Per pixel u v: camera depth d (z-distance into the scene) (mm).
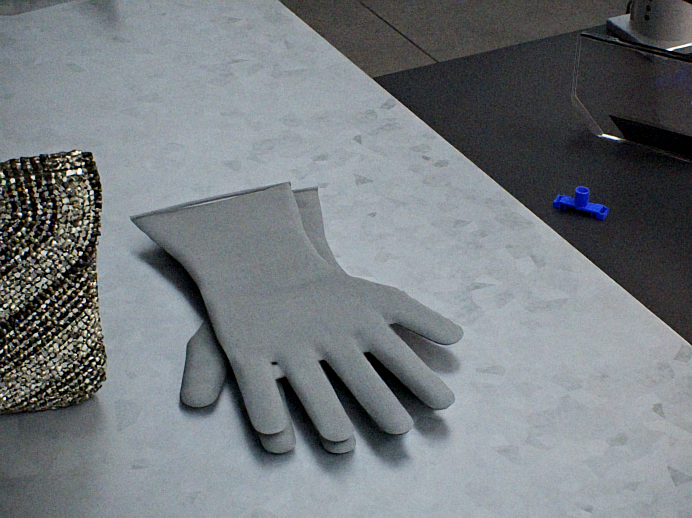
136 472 838
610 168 2032
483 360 919
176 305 960
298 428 868
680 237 1903
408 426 848
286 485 831
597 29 2357
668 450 856
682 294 1807
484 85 2211
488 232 1029
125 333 937
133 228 1028
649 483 835
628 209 1952
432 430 868
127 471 838
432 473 839
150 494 824
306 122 1144
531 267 997
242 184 1074
